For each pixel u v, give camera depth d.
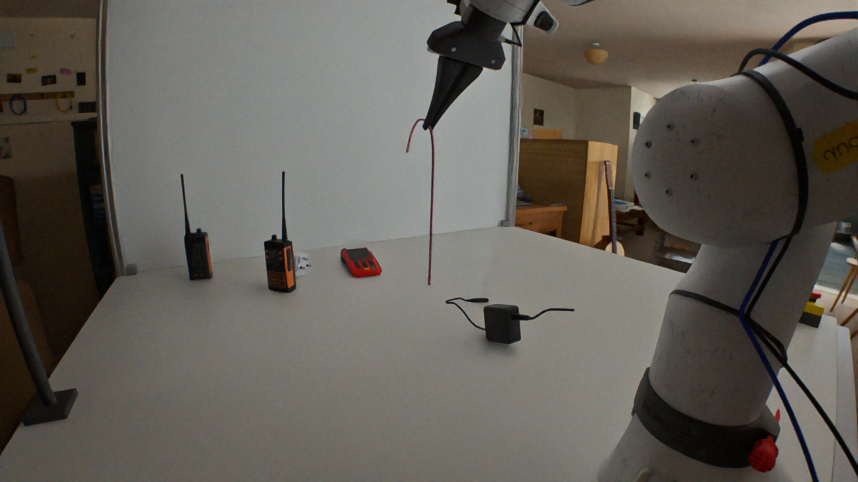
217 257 1.012
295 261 0.902
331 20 1.039
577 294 0.862
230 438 0.363
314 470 0.337
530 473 0.344
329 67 1.078
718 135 0.152
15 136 0.976
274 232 1.103
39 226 1.098
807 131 0.131
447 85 0.475
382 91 1.201
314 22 1.011
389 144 1.264
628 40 3.592
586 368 0.546
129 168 0.812
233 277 0.892
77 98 2.580
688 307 0.246
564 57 4.696
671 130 0.174
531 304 0.803
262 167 1.037
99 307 0.637
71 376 0.406
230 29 0.879
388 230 1.339
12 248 0.910
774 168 0.140
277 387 0.473
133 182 0.827
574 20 3.258
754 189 0.146
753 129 0.142
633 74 5.079
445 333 0.665
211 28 0.848
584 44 3.995
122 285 0.770
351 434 0.399
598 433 0.399
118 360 0.470
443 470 0.351
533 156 2.391
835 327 0.608
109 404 0.372
